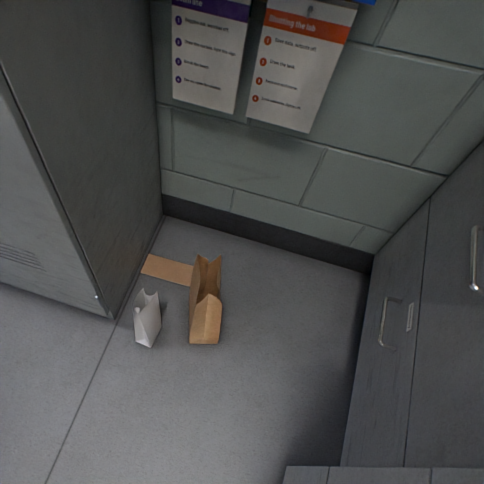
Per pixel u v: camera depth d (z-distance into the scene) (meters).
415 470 0.377
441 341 0.605
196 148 0.933
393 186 0.840
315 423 0.973
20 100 0.428
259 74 0.660
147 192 0.995
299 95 0.667
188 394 0.998
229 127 0.845
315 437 0.959
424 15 0.557
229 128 0.848
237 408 0.986
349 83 0.676
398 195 0.857
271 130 0.816
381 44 0.607
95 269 0.815
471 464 0.461
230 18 0.594
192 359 1.036
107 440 0.948
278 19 0.576
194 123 0.867
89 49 0.528
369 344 0.892
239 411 0.983
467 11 0.537
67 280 0.856
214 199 1.085
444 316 0.620
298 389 1.008
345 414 0.984
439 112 0.670
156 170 1.009
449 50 0.585
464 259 0.616
